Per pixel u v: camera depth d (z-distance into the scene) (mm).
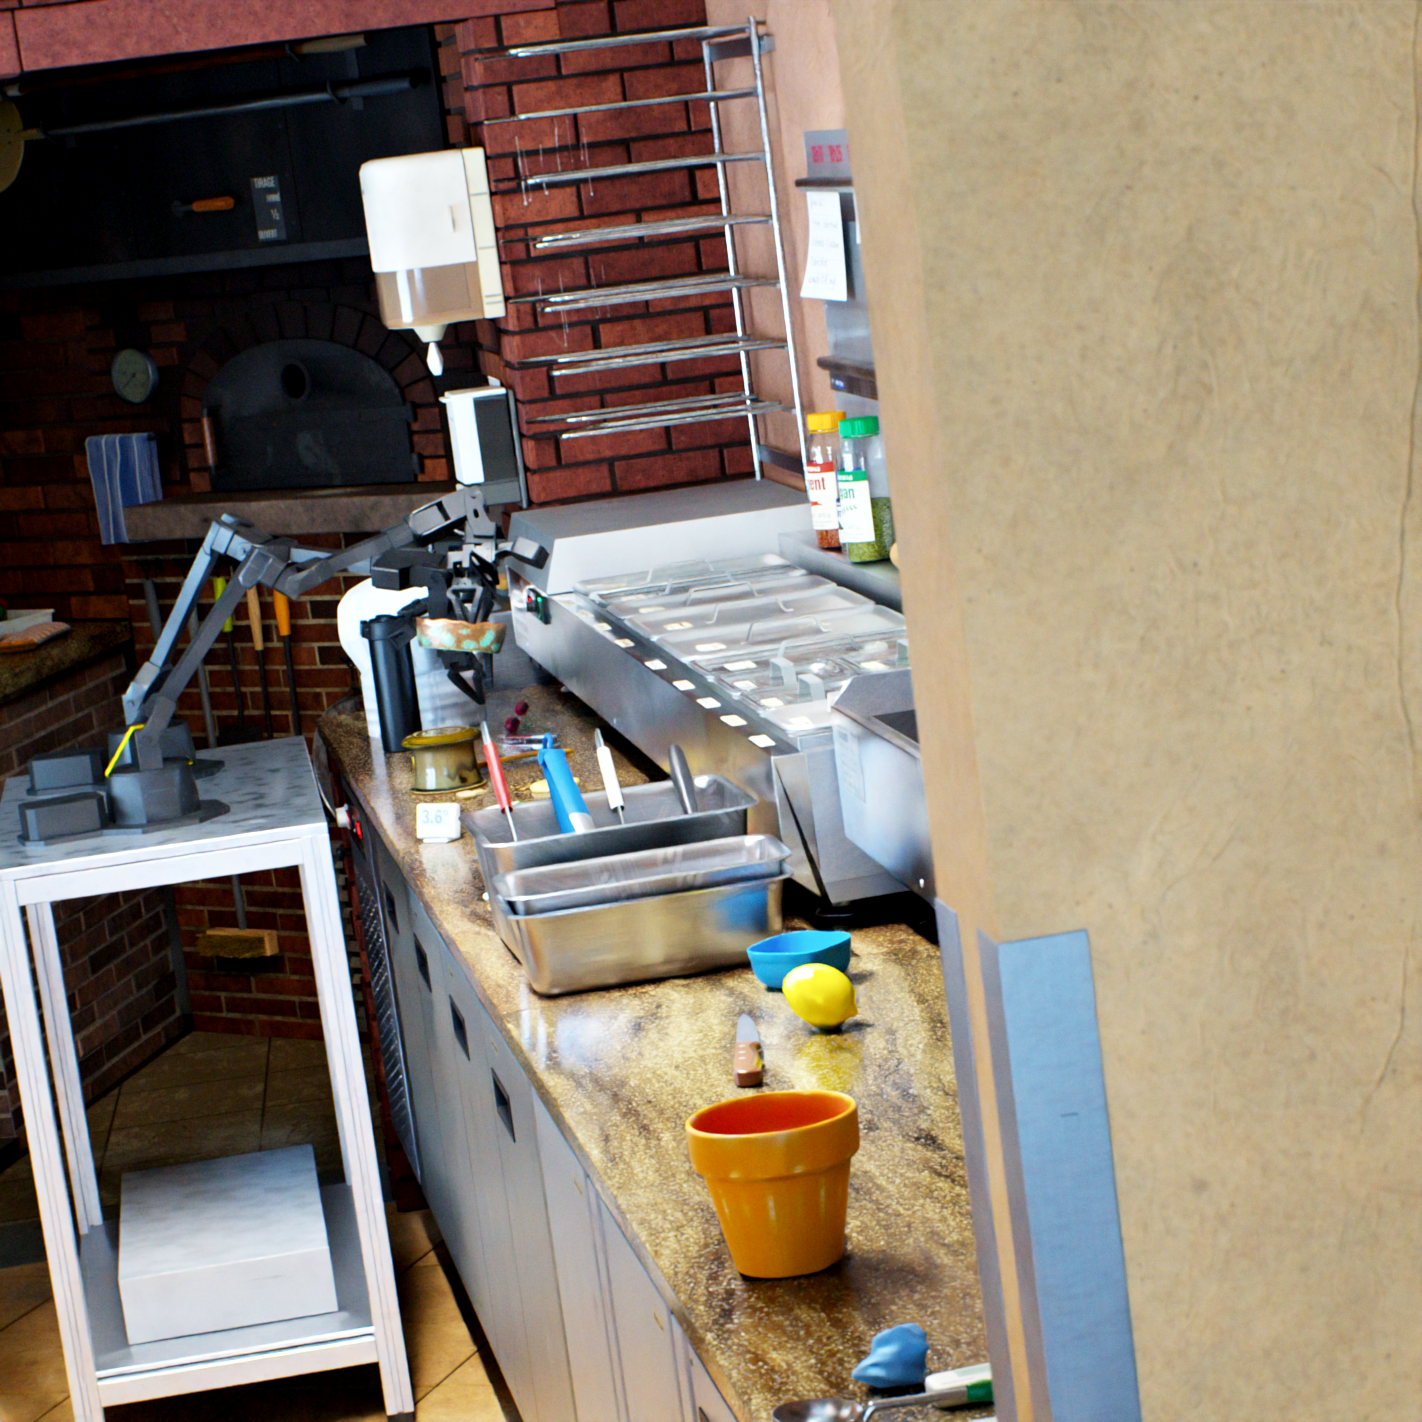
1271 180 1763
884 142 1770
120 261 7999
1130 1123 1824
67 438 8566
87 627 8532
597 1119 3930
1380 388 1788
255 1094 8097
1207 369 1771
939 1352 3088
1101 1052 1816
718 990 4428
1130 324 1761
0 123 8059
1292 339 1777
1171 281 1761
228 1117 7932
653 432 6976
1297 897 1821
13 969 5711
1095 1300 1834
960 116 1731
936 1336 3128
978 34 1726
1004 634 1774
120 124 7830
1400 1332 1868
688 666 5286
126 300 8367
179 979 8942
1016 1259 1862
